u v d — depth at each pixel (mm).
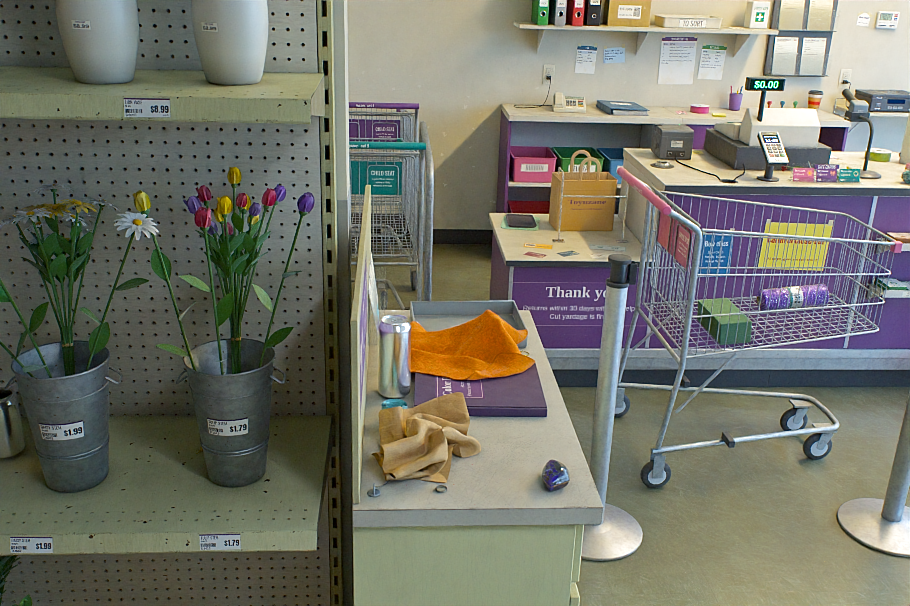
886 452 3518
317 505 1572
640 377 3969
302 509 1560
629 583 2738
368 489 1551
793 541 2961
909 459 2917
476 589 1587
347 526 2052
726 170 3877
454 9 5327
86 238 1589
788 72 5518
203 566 1992
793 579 2780
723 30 5208
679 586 2732
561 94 5368
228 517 1532
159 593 2010
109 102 1332
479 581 1581
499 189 5602
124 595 2006
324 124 1675
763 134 3724
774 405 3859
